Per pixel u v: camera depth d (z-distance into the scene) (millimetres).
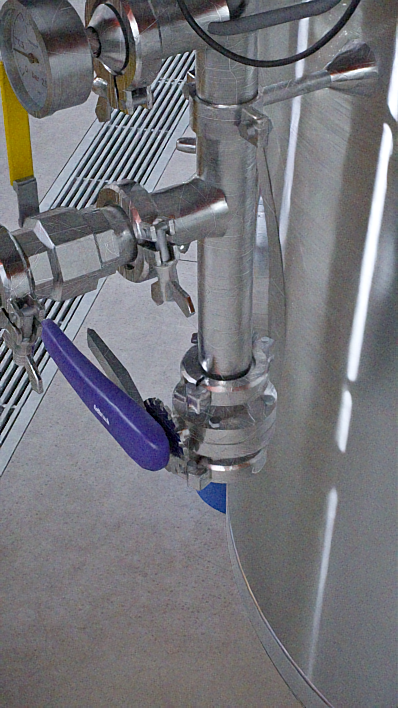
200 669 2199
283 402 1124
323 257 984
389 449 999
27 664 2210
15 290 765
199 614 2297
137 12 723
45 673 2194
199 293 898
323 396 1051
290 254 1033
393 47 833
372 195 904
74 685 2174
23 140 807
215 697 2153
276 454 1170
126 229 809
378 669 1135
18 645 2243
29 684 2176
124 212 813
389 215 897
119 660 2216
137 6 724
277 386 1125
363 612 1118
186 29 753
